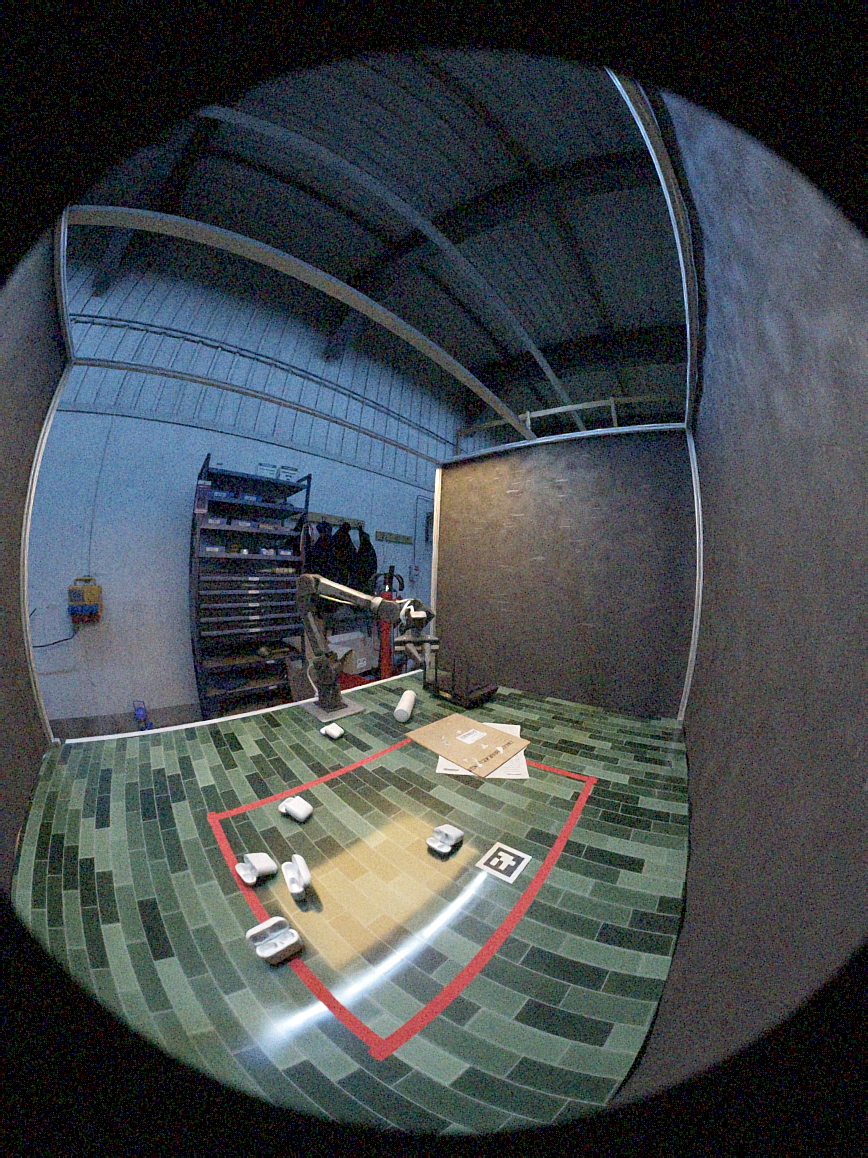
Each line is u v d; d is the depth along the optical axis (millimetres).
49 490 732
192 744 528
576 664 1028
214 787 415
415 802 506
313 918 213
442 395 4206
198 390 1615
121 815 220
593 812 452
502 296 2714
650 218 976
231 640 1698
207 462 1454
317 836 375
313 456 2665
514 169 830
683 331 2419
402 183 1031
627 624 921
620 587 936
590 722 854
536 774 605
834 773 63
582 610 1018
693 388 528
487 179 988
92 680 1106
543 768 627
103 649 1215
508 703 1036
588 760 642
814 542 144
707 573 690
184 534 1768
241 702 1956
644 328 2696
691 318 313
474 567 1299
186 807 329
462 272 2338
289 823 389
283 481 1937
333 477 2887
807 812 74
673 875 249
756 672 274
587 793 514
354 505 3141
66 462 813
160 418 1400
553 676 1082
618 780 542
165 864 190
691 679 755
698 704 600
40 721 206
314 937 183
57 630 878
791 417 142
